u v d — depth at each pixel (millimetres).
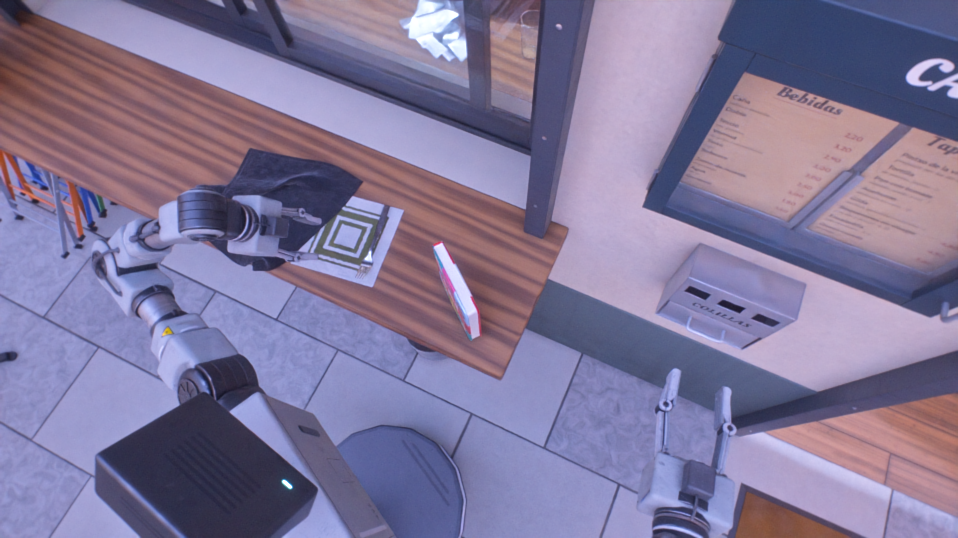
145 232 912
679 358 1787
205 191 825
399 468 1838
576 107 942
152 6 1616
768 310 1089
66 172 1423
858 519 1986
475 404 2164
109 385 2221
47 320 2329
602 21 762
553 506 2023
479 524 2006
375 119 1465
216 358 909
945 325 1025
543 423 2132
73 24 1612
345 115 1472
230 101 1497
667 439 706
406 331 1248
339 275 1301
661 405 735
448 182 1389
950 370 1071
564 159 1094
